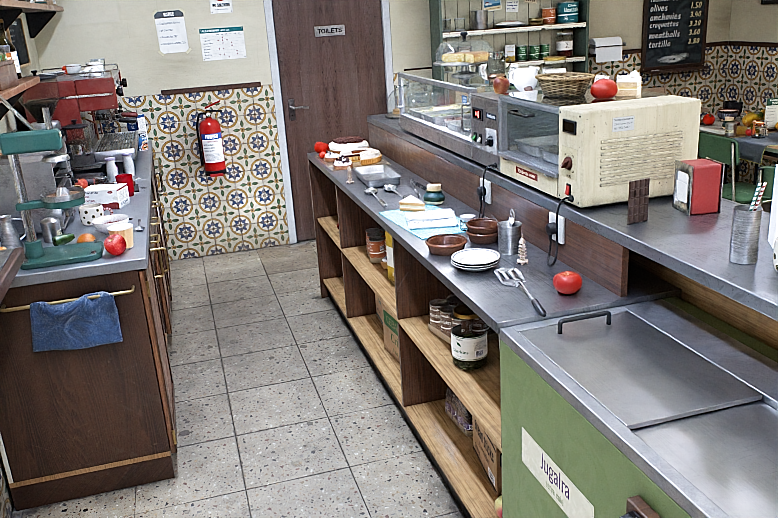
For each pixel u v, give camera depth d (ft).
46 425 8.885
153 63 16.708
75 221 10.405
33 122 12.135
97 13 16.101
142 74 16.711
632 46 19.902
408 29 18.089
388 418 10.613
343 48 17.839
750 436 4.678
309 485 9.232
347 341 13.142
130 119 13.809
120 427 9.153
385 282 11.014
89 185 12.268
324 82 17.949
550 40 19.112
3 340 8.456
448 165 10.415
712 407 4.954
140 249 8.943
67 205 8.455
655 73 19.898
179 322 14.428
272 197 18.364
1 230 9.148
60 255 8.660
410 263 9.487
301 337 13.421
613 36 19.662
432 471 9.352
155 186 15.475
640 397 5.110
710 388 5.166
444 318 8.917
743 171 20.865
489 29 17.939
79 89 12.777
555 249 7.712
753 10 19.655
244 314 14.611
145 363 9.003
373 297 13.107
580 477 5.269
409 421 10.372
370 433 10.270
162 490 9.319
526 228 8.302
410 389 10.036
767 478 4.274
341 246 12.660
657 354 5.693
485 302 6.732
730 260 5.653
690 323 6.167
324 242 14.844
